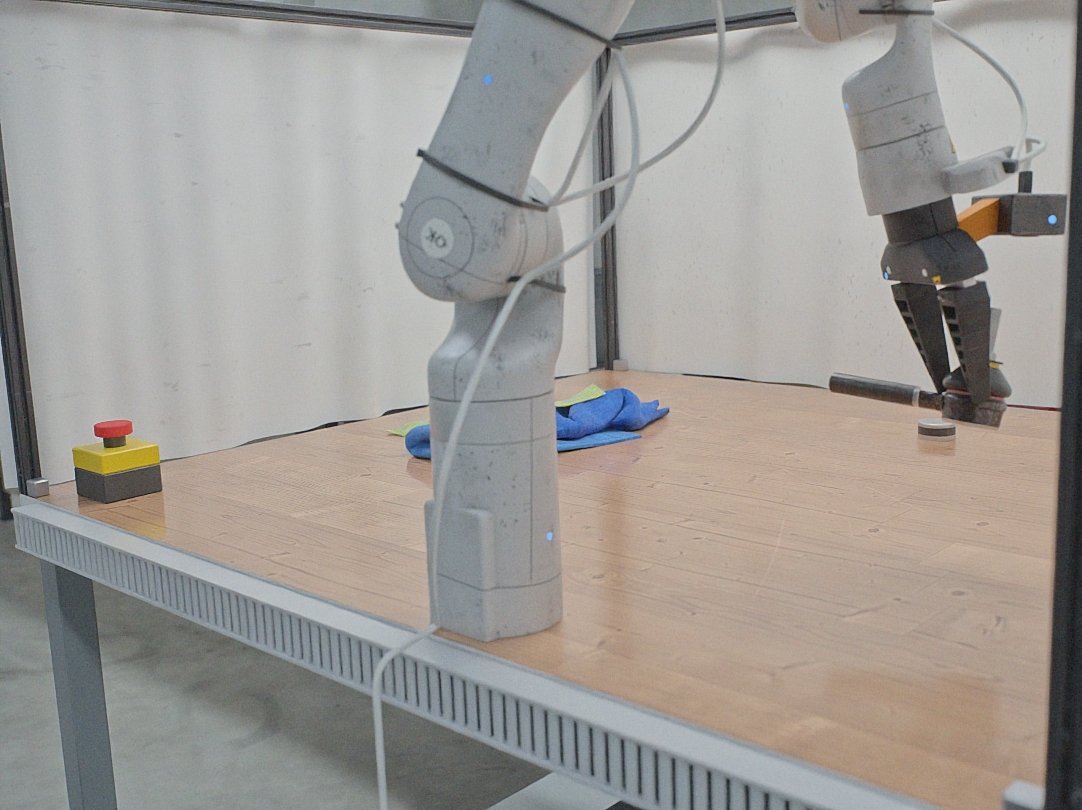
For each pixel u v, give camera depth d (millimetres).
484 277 790
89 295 1387
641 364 2039
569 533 1096
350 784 2506
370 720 2808
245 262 1541
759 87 1803
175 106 1447
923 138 889
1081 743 543
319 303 1639
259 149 1549
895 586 922
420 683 829
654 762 691
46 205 1337
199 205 1475
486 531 827
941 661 777
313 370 1636
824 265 1778
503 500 829
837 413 1602
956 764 641
